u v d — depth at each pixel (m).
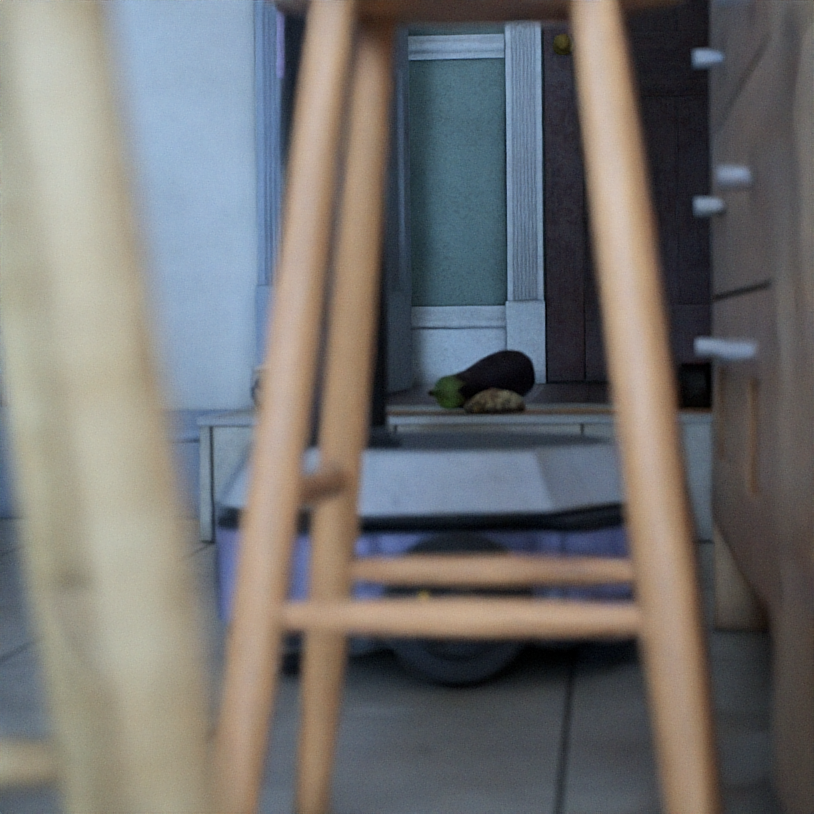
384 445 2.327
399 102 5.262
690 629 1.280
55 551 0.863
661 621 1.277
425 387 5.700
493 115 5.908
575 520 2.244
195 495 4.279
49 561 0.864
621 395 1.296
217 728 2.020
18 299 0.844
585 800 1.688
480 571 1.557
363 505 2.210
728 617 2.613
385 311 2.354
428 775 1.790
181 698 0.599
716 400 2.531
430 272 5.941
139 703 0.597
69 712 0.876
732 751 1.876
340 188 2.322
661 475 1.285
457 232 5.930
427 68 5.921
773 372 1.683
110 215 0.605
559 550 2.242
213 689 2.232
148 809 0.597
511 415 3.776
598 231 1.309
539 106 5.873
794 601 1.510
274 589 1.317
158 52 4.274
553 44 5.866
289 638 2.280
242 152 4.266
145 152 4.284
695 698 1.275
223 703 1.320
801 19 1.421
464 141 5.919
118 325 0.603
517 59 5.874
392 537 2.261
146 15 4.274
